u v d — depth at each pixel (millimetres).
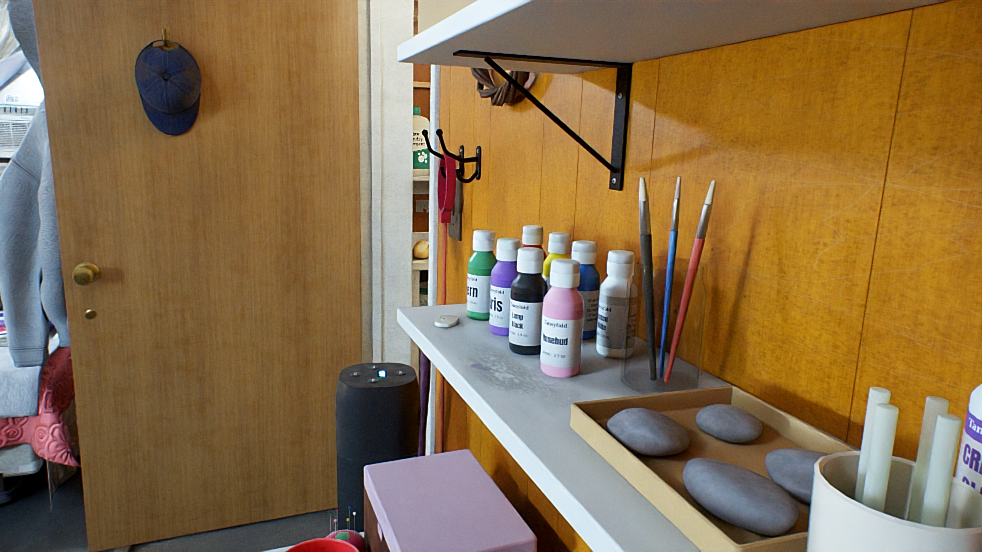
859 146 429
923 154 390
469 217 1160
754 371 524
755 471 394
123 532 2106
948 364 382
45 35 1782
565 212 816
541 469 399
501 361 585
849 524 238
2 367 2104
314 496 2314
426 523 818
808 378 475
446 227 1190
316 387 2238
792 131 479
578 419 440
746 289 528
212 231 2023
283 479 2261
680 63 595
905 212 402
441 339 645
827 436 412
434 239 1354
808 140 466
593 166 747
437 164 1325
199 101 1935
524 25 468
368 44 2120
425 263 2399
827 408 461
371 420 1097
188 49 1906
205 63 1928
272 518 2274
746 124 521
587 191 762
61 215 1875
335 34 2040
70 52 1809
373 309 2288
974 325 368
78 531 2211
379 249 2254
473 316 718
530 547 791
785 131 485
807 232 470
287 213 2092
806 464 365
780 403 501
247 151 2014
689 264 501
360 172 2190
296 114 2044
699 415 449
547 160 857
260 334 2136
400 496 877
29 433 2164
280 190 2071
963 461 307
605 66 671
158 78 1792
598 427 414
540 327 601
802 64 469
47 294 1935
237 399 2151
